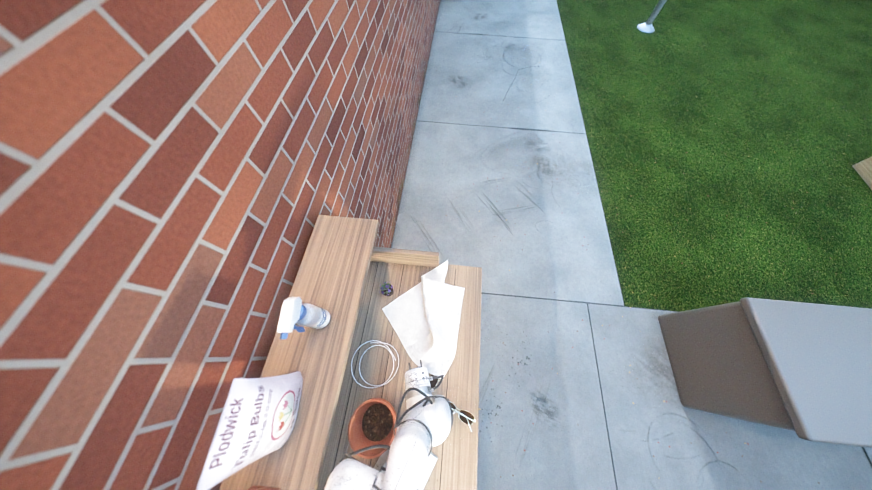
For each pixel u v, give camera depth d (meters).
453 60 3.117
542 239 2.048
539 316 1.780
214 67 0.465
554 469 1.414
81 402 0.329
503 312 1.788
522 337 1.717
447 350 0.978
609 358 1.668
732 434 1.498
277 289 0.693
